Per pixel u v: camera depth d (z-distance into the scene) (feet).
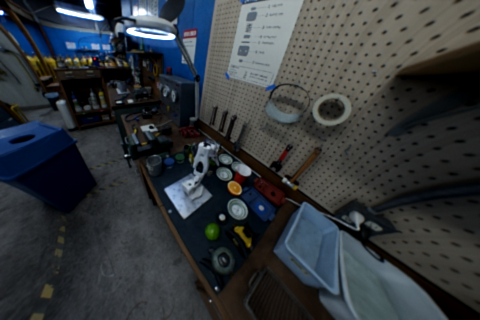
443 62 0.564
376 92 0.929
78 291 2.114
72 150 3.218
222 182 2.114
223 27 2.058
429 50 0.738
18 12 7.717
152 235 3.411
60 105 5.870
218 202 1.785
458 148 0.756
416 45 0.758
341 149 1.259
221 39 2.174
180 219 1.504
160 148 2.318
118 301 2.105
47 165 2.559
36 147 2.297
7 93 7.211
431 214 0.882
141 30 1.338
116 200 4.087
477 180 0.756
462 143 0.746
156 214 3.972
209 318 2.107
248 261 1.196
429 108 0.771
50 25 9.822
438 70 0.658
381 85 0.896
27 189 2.438
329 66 1.205
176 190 1.804
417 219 0.929
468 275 0.886
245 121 2.292
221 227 1.487
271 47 1.572
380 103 0.926
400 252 1.045
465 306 0.958
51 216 3.096
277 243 1.331
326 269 0.981
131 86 6.953
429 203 0.873
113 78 7.872
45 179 2.542
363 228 1.085
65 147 2.942
